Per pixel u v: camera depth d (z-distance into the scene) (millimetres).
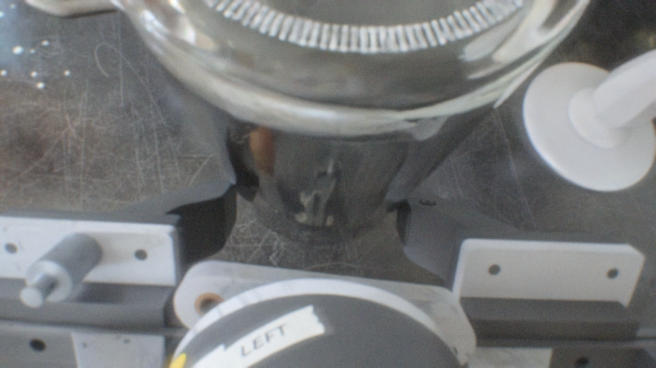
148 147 278
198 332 67
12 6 304
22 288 89
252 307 64
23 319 87
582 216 293
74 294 89
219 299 75
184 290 75
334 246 269
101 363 79
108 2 212
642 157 306
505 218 287
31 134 273
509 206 290
